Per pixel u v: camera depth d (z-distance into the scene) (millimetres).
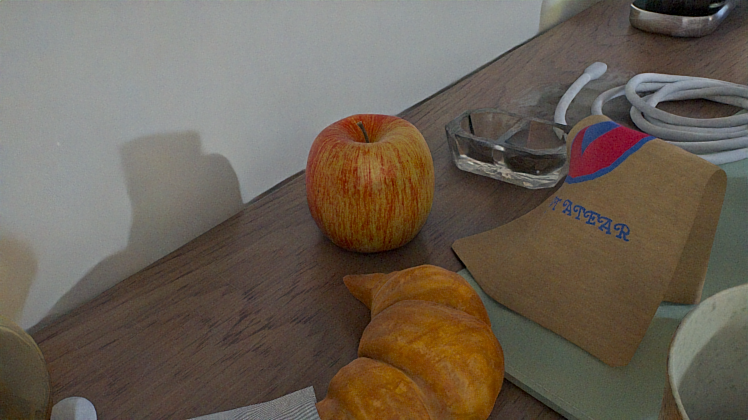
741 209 482
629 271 361
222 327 402
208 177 487
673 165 351
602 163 378
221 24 460
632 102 611
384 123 454
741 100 612
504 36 756
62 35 380
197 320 407
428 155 447
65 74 387
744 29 797
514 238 442
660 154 358
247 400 356
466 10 684
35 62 372
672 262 351
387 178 424
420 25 632
